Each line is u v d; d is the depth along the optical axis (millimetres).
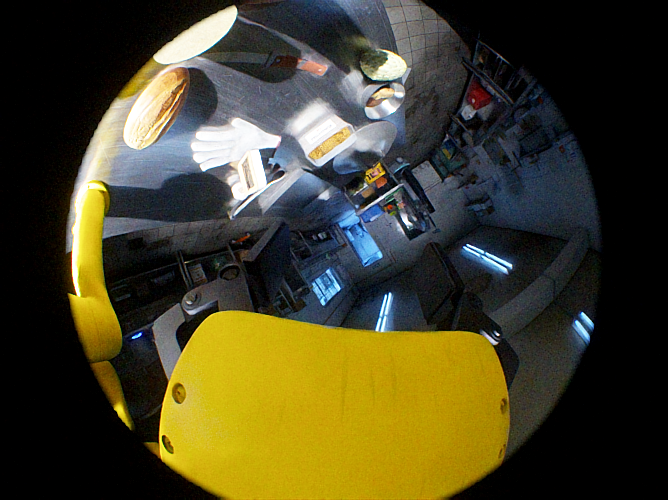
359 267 6501
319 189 836
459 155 2674
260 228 2791
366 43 139
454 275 65
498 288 1666
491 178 2417
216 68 90
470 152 2424
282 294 2978
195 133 189
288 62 149
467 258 3261
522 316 834
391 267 6011
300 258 4756
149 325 838
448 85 1016
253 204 599
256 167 300
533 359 443
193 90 101
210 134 211
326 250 4850
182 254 1693
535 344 531
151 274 1142
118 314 667
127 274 885
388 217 5687
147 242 969
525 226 1860
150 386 601
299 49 129
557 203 670
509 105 461
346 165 660
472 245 3623
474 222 4448
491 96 732
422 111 1608
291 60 146
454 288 62
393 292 4615
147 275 1081
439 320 68
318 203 934
